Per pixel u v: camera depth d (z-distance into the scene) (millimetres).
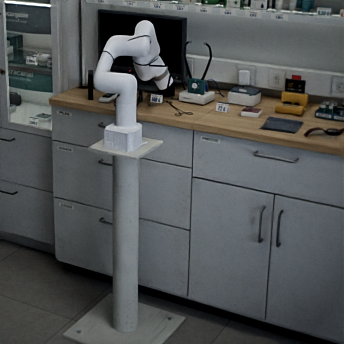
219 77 3423
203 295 3234
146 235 3305
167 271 3299
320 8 2948
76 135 3357
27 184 3749
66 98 3359
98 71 2913
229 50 3407
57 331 3218
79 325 3238
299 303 3000
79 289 3544
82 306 3404
